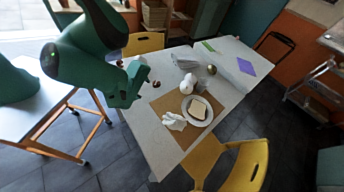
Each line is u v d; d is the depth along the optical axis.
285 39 2.086
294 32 2.098
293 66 2.270
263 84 2.447
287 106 2.190
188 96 0.680
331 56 1.719
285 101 2.185
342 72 1.605
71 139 1.031
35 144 0.497
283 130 1.779
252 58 1.291
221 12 2.687
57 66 0.217
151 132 0.518
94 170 0.946
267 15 2.258
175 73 0.802
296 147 1.642
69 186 0.858
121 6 1.852
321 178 1.281
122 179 0.957
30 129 0.462
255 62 1.248
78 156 0.821
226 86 0.862
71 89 0.603
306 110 1.983
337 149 1.405
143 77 0.450
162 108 0.607
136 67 0.400
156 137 0.510
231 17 2.760
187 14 2.514
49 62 0.218
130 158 1.059
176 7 2.380
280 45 2.306
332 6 1.701
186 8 2.491
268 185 1.229
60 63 0.217
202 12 2.282
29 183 0.817
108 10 0.251
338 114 2.043
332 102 1.724
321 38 1.952
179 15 2.338
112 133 1.145
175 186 1.020
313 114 1.944
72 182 0.874
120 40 0.279
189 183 1.060
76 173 0.909
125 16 1.826
